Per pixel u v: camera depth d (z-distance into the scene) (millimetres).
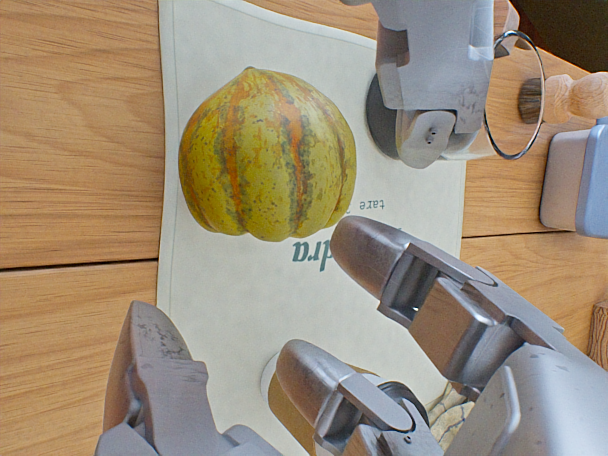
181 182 216
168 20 240
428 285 152
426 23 90
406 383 416
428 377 436
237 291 289
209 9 254
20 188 209
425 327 128
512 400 80
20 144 207
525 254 534
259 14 274
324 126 207
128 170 239
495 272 495
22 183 210
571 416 72
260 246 296
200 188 203
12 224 209
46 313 223
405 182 380
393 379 403
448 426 429
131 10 230
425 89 113
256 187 194
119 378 89
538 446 68
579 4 1513
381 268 147
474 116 124
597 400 78
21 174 209
